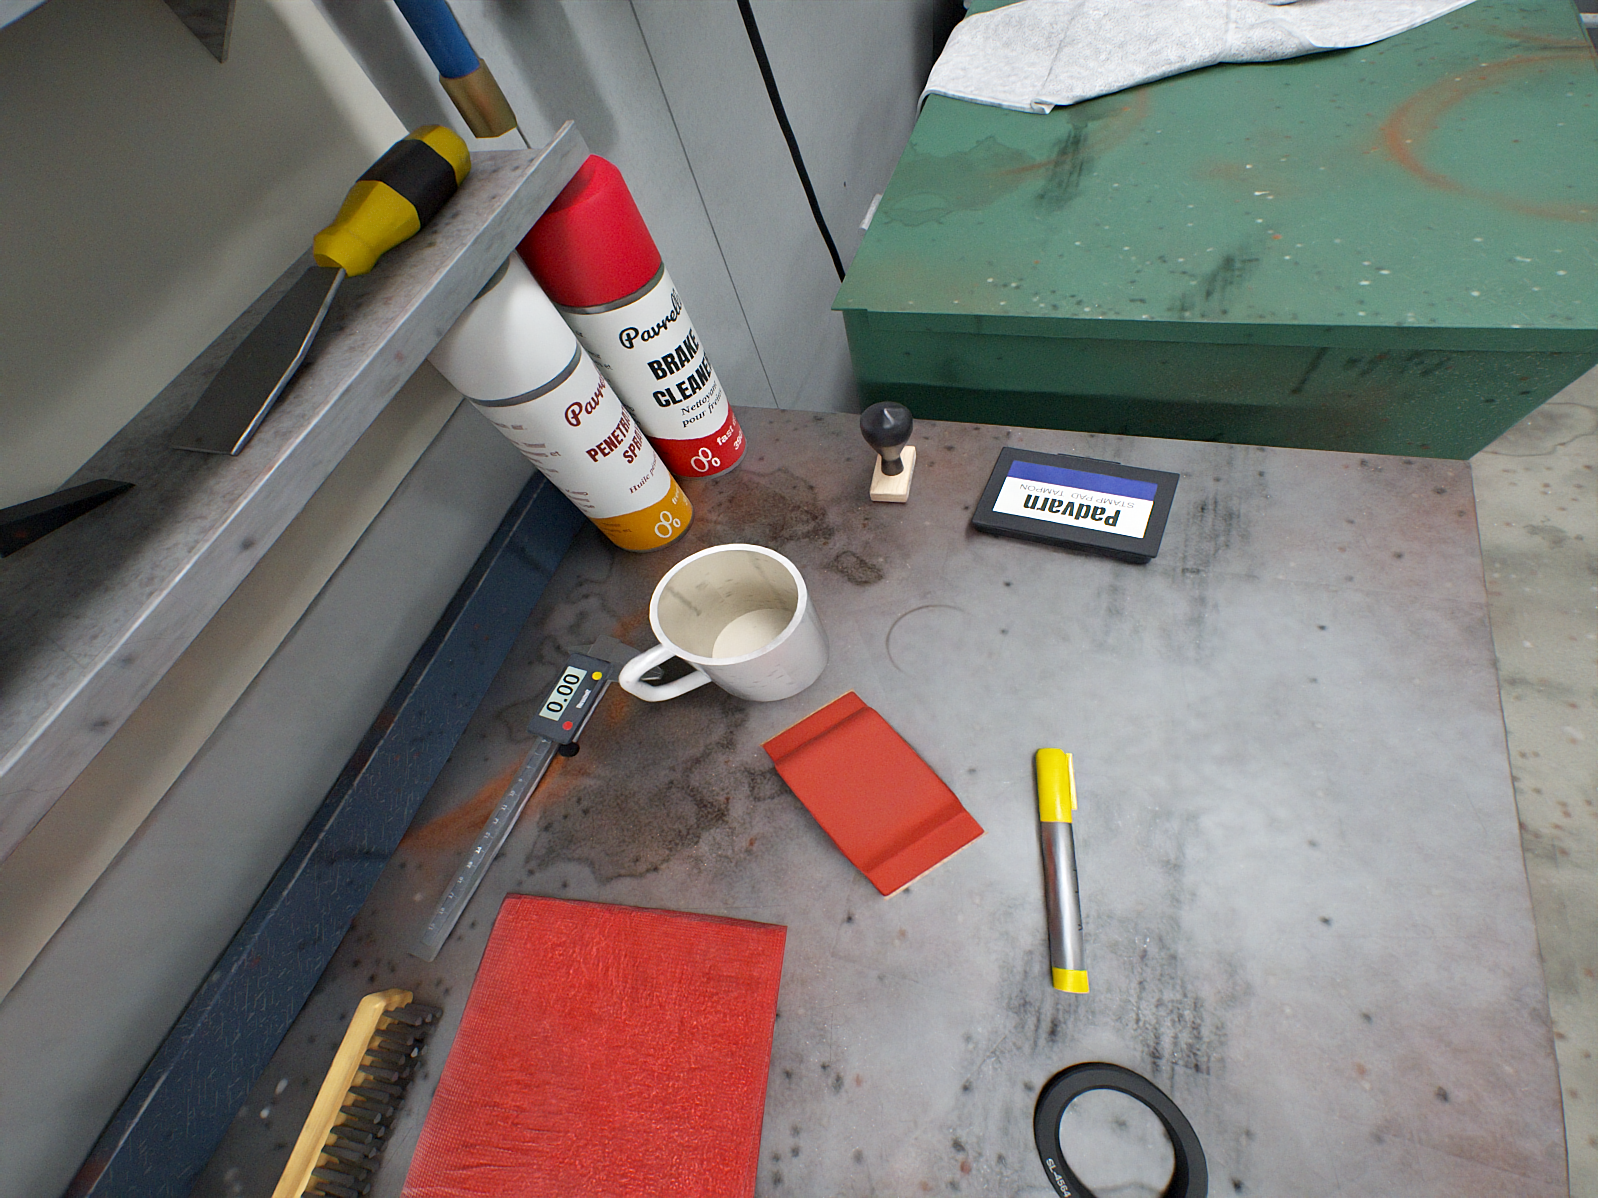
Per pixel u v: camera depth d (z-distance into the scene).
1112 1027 0.304
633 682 0.355
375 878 0.397
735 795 0.388
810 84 0.812
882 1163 0.295
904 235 0.598
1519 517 1.255
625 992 0.340
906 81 1.166
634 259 0.339
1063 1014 0.310
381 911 0.390
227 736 0.341
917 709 0.395
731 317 0.752
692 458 0.485
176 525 0.219
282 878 0.348
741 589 0.409
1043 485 0.439
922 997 0.323
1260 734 0.355
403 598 0.423
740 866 0.367
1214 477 0.437
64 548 0.223
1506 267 0.462
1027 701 0.386
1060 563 0.426
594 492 0.408
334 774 0.404
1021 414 0.641
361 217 0.263
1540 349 0.446
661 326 0.378
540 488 0.459
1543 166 0.502
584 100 0.475
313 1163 0.315
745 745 0.402
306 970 0.367
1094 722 0.373
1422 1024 0.288
